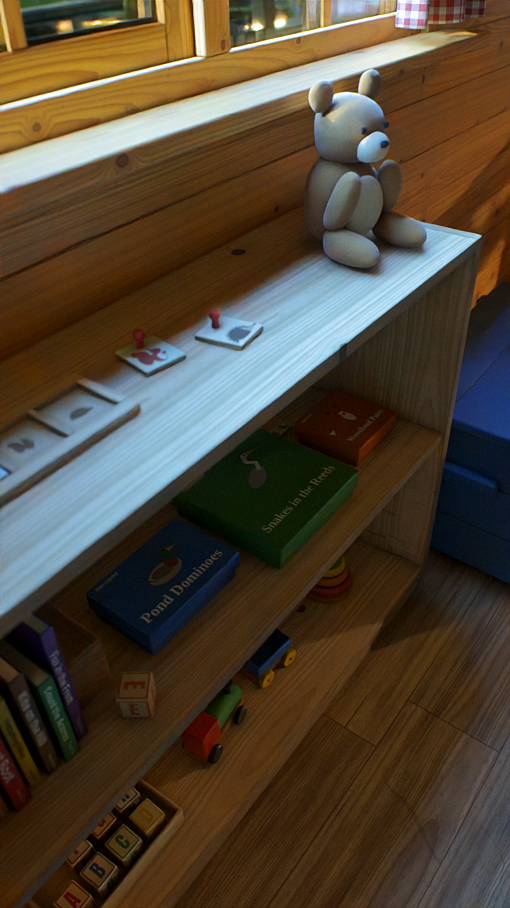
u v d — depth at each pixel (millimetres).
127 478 622
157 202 912
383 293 891
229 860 1104
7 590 524
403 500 1394
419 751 1238
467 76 1512
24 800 746
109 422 671
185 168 930
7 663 685
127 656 900
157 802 1089
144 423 687
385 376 1261
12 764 706
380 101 1261
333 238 943
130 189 867
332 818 1151
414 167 1464
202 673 877
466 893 1050
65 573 547
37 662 740
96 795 757
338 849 1111
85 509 592
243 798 1095
